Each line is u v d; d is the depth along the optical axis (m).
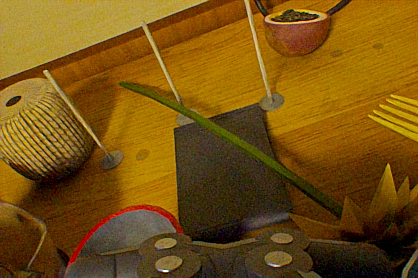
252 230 0.251
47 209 0.327
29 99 0.315
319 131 0.297
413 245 0.210
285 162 0.287
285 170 0.225
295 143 0.296
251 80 0.364
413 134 0.268
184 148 0.313
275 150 0.297
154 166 0.324
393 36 0.347
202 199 0.272
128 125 0.373
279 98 0.334
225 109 0.347
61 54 0.445
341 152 0.278
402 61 0.322
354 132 0.287
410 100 0.290
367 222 0.167
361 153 0.273
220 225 0.253
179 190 0.285
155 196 0.302
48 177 0.337
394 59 0.327
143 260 0.106
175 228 0.171
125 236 0.196
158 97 0.347
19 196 0.349
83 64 0.458
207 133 0.317
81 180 0.339
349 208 0.163
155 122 0.364
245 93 0.354
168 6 0.430
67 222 0.311
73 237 0.298
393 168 0.257
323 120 0.304
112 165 0.339
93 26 0.430
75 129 0.333
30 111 0.305
